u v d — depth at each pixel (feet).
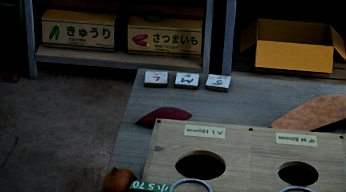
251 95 6.395
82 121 10.532
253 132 5.082
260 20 11.317
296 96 6.409
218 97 6.347
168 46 11.232
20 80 11.437
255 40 10.690
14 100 10.938
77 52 11.321
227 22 10.002
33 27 11.066
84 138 10.176
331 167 4.768
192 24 11.180
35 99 10.984
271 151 4.898
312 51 10.564
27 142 10.041
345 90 6.527
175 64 11.112
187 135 5.019
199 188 4.538
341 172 4.726
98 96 11.123
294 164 4.829
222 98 6.336
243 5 11.969
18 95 11.061
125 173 5.069
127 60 11.163
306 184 5.280
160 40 11.188
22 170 9.508
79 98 11.054
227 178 4.633
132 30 11.133
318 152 4.906
